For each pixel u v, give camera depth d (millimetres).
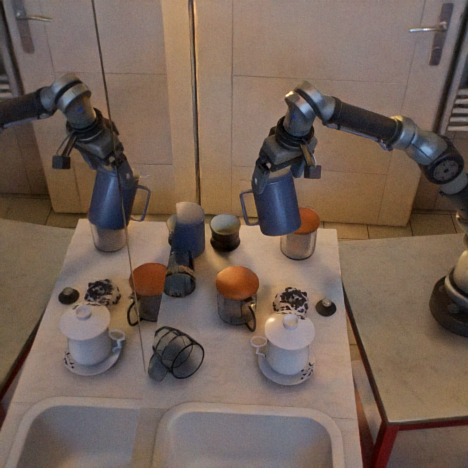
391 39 2331
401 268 1649
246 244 1588
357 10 2272
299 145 1120
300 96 1049
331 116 1080
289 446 1267
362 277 1623
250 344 1351
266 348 1272
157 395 1256
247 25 2344
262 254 1561
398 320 1517
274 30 2347
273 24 2333
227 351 1337
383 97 2489
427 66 2389
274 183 1231
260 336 1246
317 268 1525
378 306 1549
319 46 2373
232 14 2325
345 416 1224
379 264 1659
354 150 2663
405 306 1550
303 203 2876
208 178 2830
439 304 1496
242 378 1287
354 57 2389
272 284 1484
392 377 1394
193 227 1473
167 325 1389
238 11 2312
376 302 1559
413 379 1391
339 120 1090
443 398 1356
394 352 1445
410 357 1435
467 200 1259
